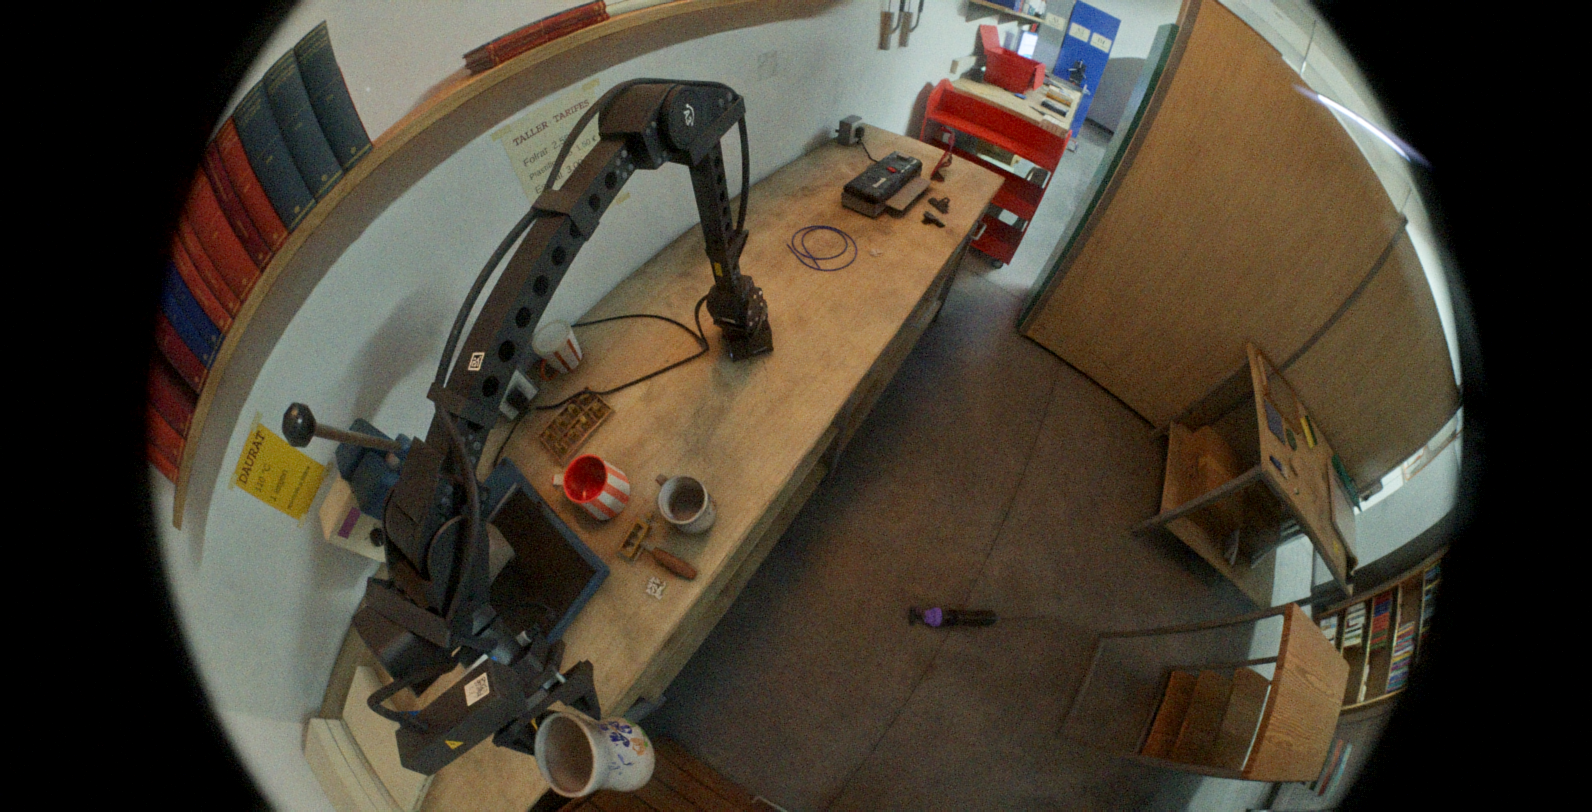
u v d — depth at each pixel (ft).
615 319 2.796
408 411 1.783
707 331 2.748
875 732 3.836
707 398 2.502
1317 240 1.604
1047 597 4.563
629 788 0.775
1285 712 0.906
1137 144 2.988
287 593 0.900
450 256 1.620
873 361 2.676
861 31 3.249
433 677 0.550
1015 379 6.155
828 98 3.723
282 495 0.903
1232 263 2.990
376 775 0.873
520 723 0.665
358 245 1.031
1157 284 4.136
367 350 1.348
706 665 4.171
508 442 2.310
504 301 0.726
